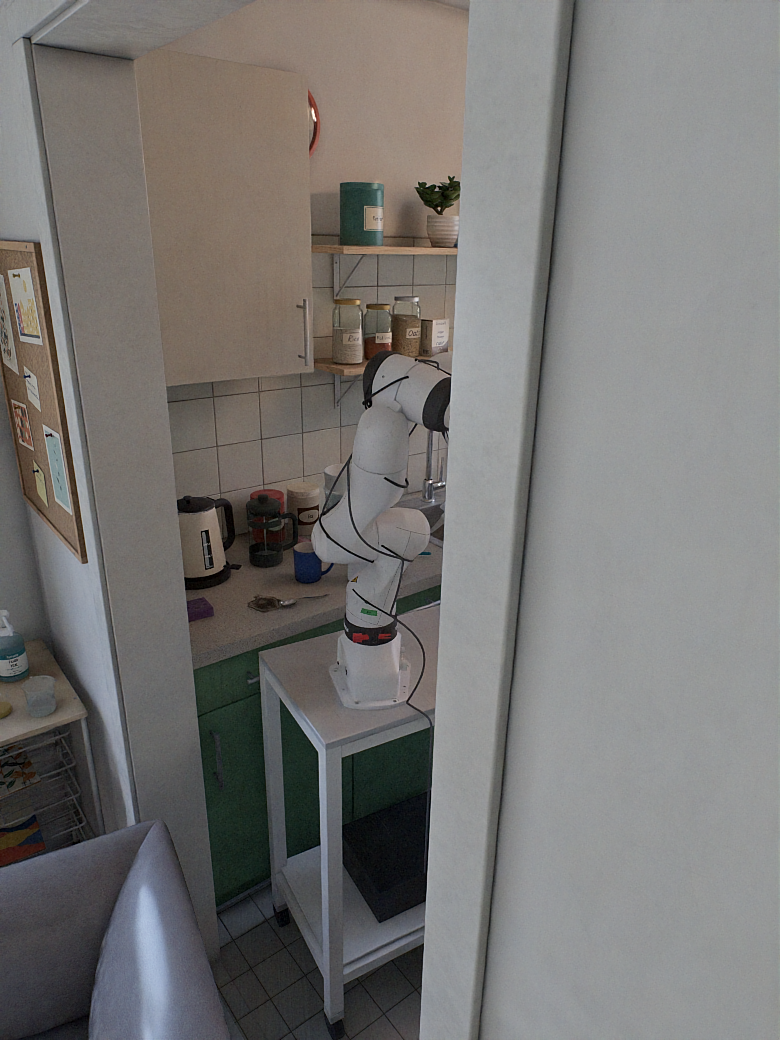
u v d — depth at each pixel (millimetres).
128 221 1234
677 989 469
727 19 324
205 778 1810
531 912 574
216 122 1607
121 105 1175
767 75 316
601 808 489
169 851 1346
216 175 1641
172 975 1125
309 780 2046
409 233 2400
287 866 1942
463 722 568
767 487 354
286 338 1875
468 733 566
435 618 1888
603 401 419
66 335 1235
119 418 1325
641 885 475
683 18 338
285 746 1948
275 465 2337
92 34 1024
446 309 2586
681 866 446
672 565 405
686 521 393
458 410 497
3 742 1608
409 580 2044
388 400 1366
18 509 1897
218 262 1704
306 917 1799
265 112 1667
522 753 541
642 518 414
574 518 454
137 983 1140
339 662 1606
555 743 511
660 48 350
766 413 347
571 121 396
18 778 1827
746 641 380
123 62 1159
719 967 439
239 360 1812
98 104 1155
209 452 2179
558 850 533
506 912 600
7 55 1197
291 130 1718
